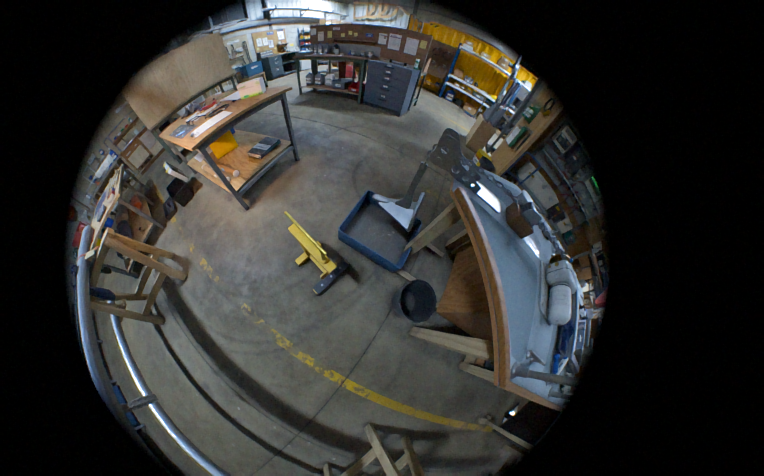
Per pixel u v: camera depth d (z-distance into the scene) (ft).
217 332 3.208
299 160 4.945
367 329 3.368
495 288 0.987
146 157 5.312
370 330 3.361
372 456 1.645
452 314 2.645
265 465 1.874
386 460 1.379
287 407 2.708
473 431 2.063
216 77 3.588
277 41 6.686
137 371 1.220
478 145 5.432
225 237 4.021
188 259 3.794
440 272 3.782
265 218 4.200
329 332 3.343
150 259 2.355
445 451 1.935
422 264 3.846
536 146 2.375
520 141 2.491
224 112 2.131
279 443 2.277
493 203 1.358
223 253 3.870
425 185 4.709
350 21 7.402
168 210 4.435
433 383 2.873
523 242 1.228
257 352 3.131
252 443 2.175
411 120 6.391
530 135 1.886
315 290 3.450
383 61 4.122
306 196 4.427
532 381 0.650
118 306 1.680
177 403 2.231
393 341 3.274
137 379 1.083
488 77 4.703
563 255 0.785
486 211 1.324
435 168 5.057
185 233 4.078
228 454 1.838
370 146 5.269
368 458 1.650
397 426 2.507
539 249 1.211
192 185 4.800
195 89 3.251
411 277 3.641
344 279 3.715
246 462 1.819
